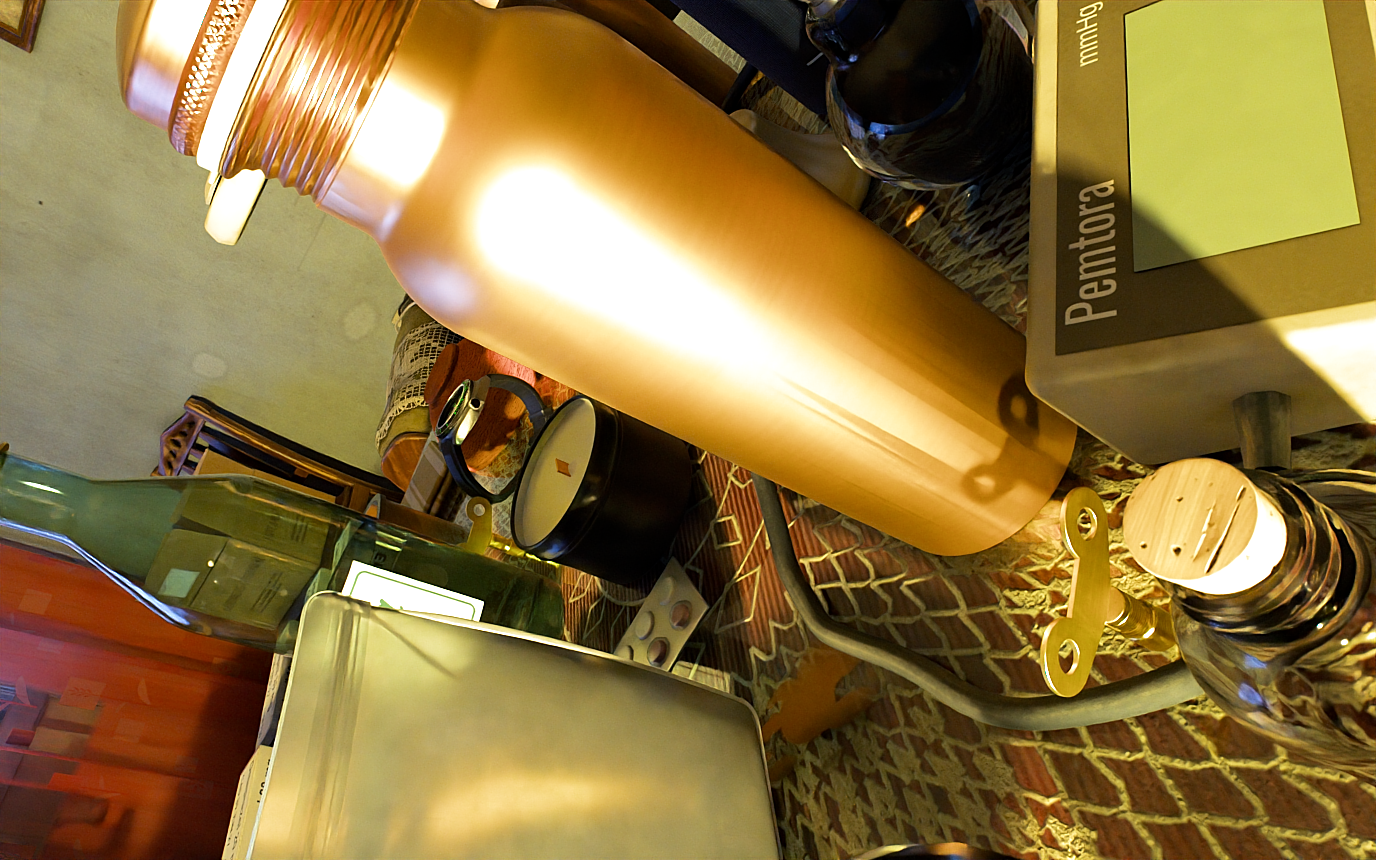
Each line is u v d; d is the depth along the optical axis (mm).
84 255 2210
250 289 2332
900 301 199
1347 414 174
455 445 510
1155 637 189
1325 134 169
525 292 165
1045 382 185
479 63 156
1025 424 223
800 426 199
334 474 2650
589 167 157
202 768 2778
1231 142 180
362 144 153
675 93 173
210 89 142
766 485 331
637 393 190
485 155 154
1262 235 168
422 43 151
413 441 1580
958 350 209
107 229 2170
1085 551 182
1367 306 152
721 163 173
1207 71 191
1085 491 184
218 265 2273
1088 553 183
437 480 686
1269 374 167
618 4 481
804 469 213
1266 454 168
